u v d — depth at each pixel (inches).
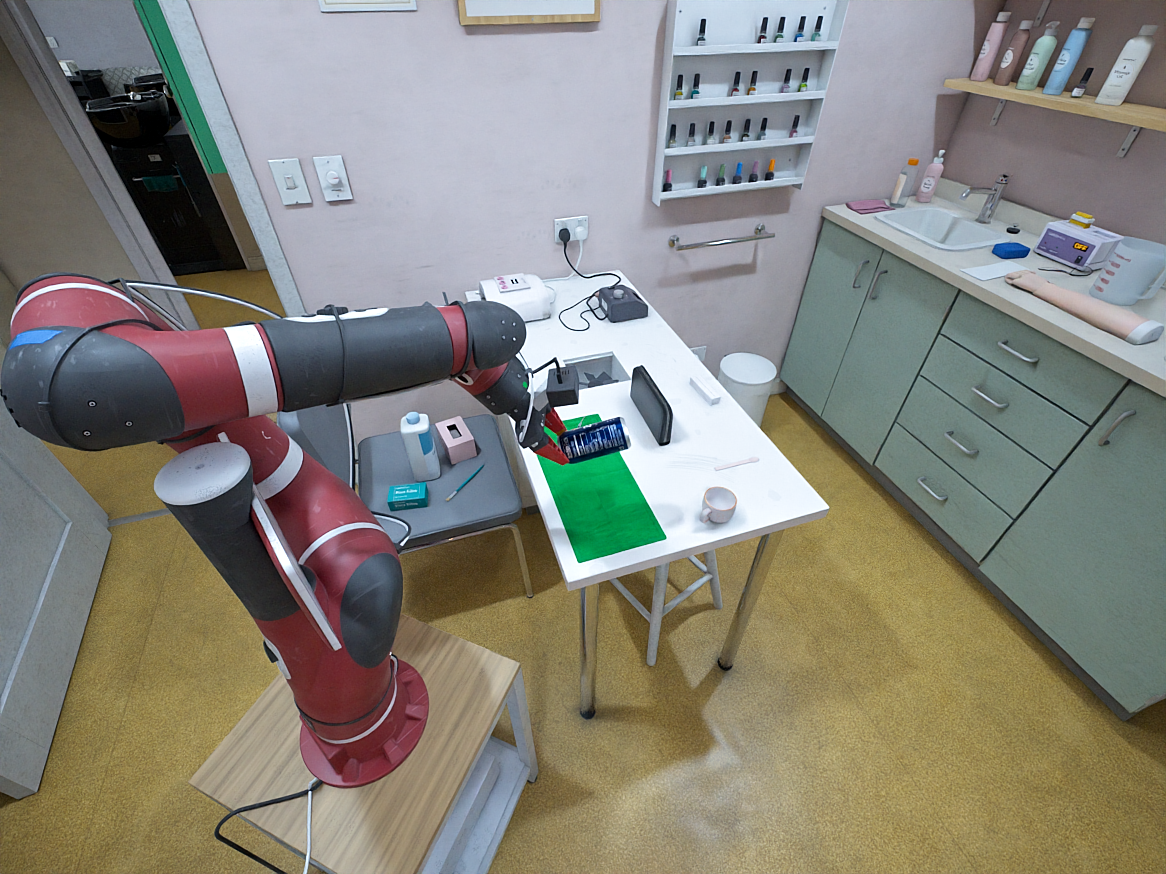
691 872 49.26
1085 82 61.59
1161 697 54.25
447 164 61.49
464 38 54.72
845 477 87.30
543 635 66.69
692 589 63.08
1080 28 60.47
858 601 70.27
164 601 70.24
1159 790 54.17
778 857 50.09
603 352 60.50
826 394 90.03
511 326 26.87
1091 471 54.66
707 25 60.78
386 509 58.62
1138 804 53.26
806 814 52.63
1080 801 53.45
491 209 66.16
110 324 18.15
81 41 183.47
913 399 73.55
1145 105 59.39
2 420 63.13
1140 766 55.79
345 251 63.89
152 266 105.22
